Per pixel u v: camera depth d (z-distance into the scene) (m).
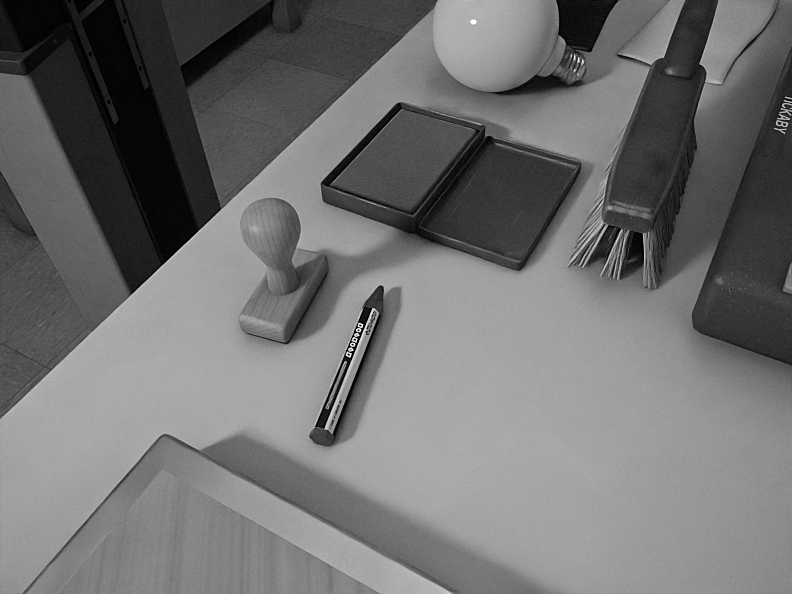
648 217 0.374
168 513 0.305
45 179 0.803
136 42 0.851
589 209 0.465
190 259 0.449
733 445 0.347
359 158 0.488
